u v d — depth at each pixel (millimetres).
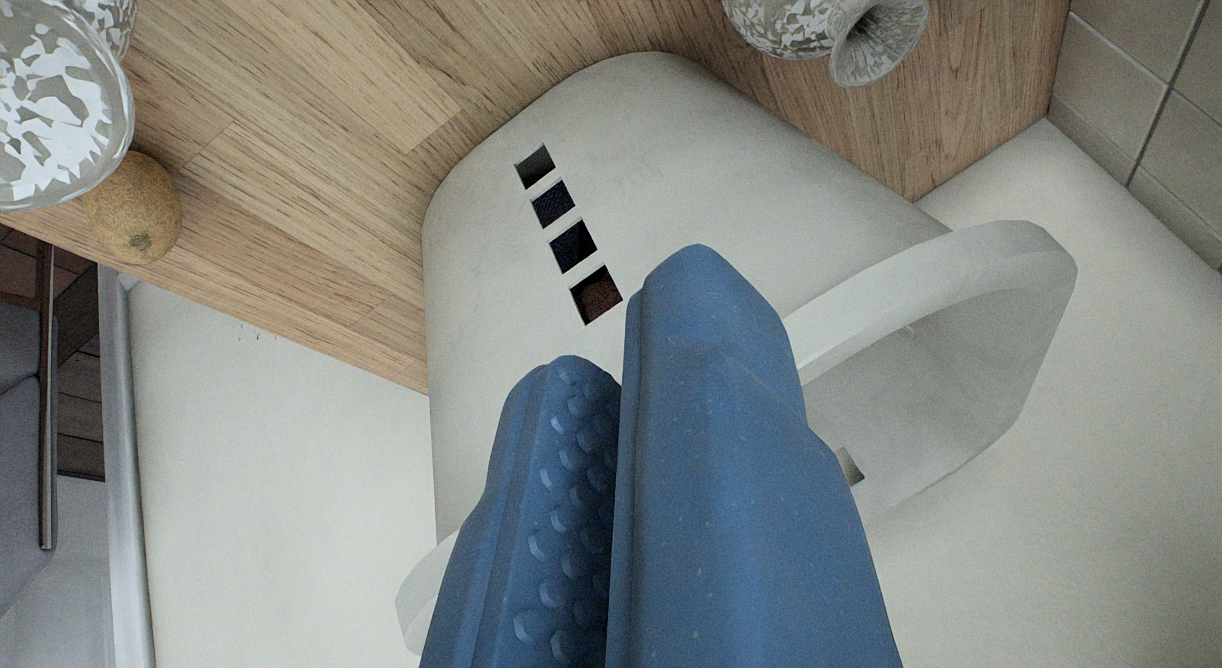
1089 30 519
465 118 384
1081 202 619
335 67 328
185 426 1070
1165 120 502
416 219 429
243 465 983
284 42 308
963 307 359
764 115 343
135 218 294
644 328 69
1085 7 508
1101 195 613
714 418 51
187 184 344
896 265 222
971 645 548
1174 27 440
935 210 674
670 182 308
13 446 910
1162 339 558
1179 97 476
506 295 328
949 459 552
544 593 61
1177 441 532
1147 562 516
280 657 844
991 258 222
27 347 993
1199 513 512
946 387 516
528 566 63
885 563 595
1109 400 561
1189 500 517
